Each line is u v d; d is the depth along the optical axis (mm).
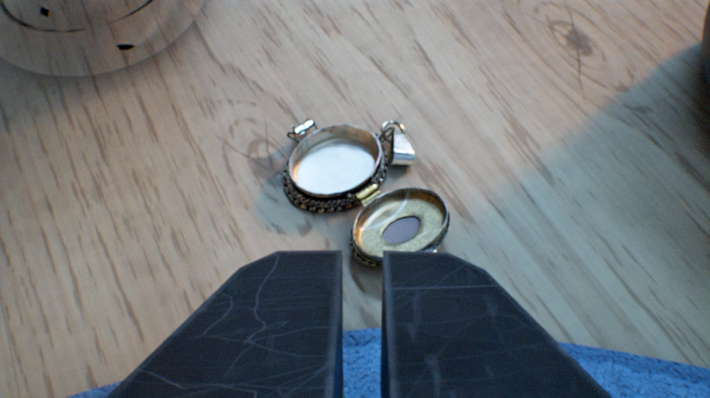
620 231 146
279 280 90
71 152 163
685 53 179
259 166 159
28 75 179
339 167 158
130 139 165
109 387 126
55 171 160
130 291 140
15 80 178
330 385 70
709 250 143
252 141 164
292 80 176
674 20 187
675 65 176
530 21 188
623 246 144
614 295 137
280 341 77
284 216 151
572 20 188
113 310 138
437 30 187
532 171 157
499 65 178
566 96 171
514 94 171
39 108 172
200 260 144
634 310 135
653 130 163
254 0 196
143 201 154
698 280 139
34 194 156
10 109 172
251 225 149
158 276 142
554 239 146
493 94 172
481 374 72
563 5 192
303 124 160
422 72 177
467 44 183
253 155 161
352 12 192
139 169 159
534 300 137
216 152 162
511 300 86
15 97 175
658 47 181
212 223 150
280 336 78
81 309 138
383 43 184
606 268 141
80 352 132
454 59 180
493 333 79
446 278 91
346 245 146
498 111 168
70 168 160
